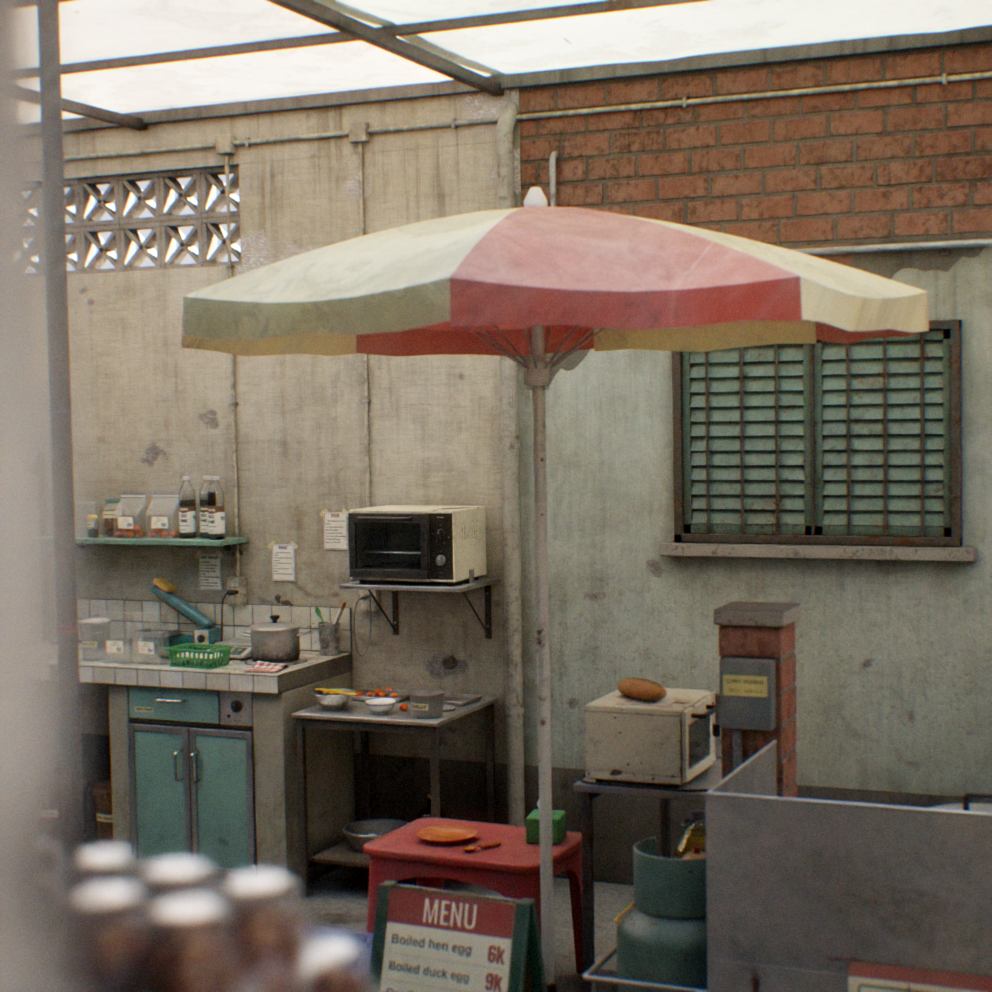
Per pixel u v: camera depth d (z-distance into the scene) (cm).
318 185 665.7
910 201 576.4
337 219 663.3
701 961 377.2
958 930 330.0
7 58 22.6
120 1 504.1
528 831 518.5
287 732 625.8
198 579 698.4
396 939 383.1
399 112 650.1
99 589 718.2
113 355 708.5
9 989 22.7
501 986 369.6
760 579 604.8
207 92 638.3
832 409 590.2
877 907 336.0
